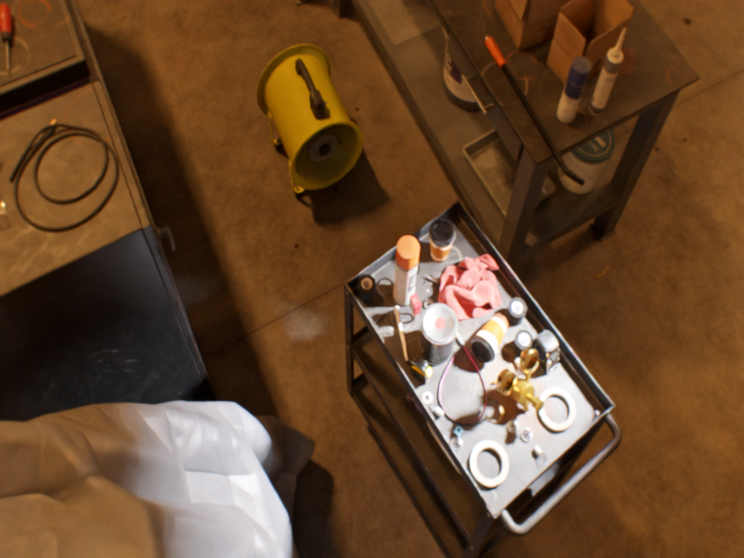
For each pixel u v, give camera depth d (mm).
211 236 3237
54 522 1411
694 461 2850
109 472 1585
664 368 3016
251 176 3380
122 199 1774
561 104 2402
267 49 3720
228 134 3482
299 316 3079
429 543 2694
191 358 2280
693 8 3917
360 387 2769
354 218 3295
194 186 3349
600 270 3209
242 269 3169
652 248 3264
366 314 2120
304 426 2874
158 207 3296
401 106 3580
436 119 3187
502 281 2235
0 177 1794
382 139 3490
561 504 2767
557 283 3176
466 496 2277
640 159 2865
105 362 2054
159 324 2060
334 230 3265
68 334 1881
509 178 3056
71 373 2008
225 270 3165
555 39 2452
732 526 2746
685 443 2880
